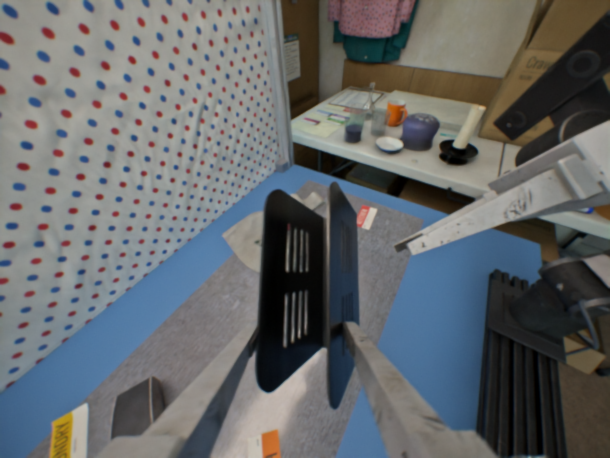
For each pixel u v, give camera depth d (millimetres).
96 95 373
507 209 148
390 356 444
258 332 146
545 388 381
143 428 324
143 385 367
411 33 1217
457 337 466
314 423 377
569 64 160
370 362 104
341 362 153
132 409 341
